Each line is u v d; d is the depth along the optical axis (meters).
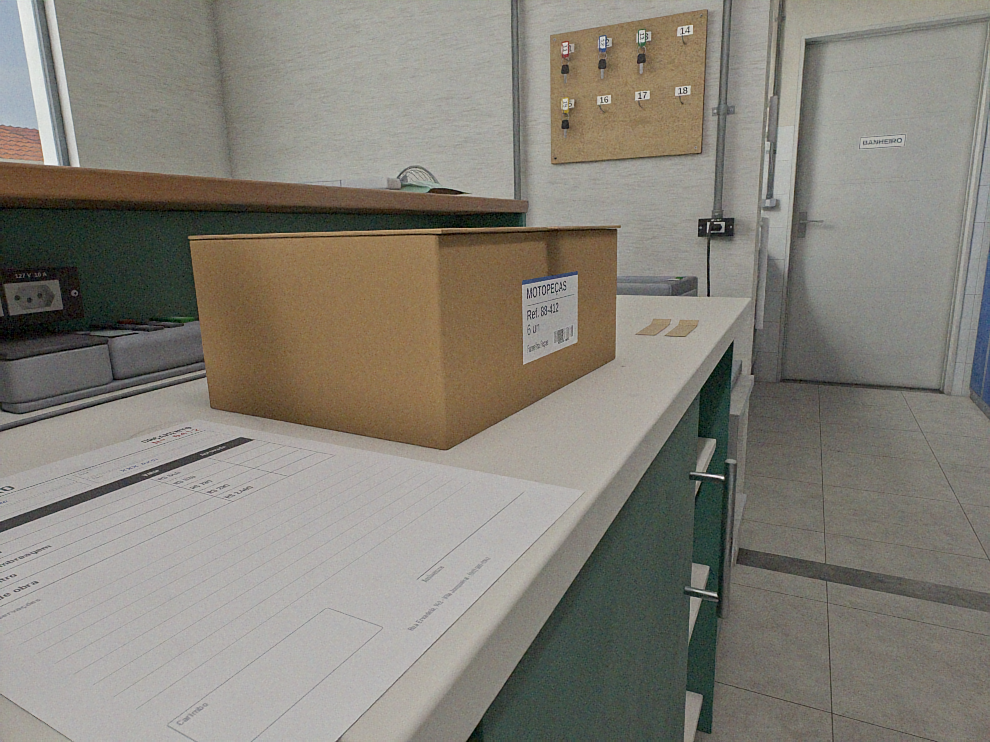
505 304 0.426
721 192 1.726
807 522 2.222
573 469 0.346
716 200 1.731
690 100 1.721
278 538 0.274
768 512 2.307
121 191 0.526
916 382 3.927
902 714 1.349
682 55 1.707
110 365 0.547
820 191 3.945
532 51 1.899
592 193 1.906
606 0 1.779
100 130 2.050
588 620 0.338
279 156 2.398
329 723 0.170
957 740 1.279
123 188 0.527
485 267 0.400
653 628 0.514
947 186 3.661
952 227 3.690
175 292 0.743
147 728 0.170
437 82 2.054
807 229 4.018
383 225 1.095
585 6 1.807
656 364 0.602
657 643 0.536
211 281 0.457
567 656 0.309
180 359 0.604
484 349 0.407
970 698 1.389
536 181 1.975
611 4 1.775
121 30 2.087
